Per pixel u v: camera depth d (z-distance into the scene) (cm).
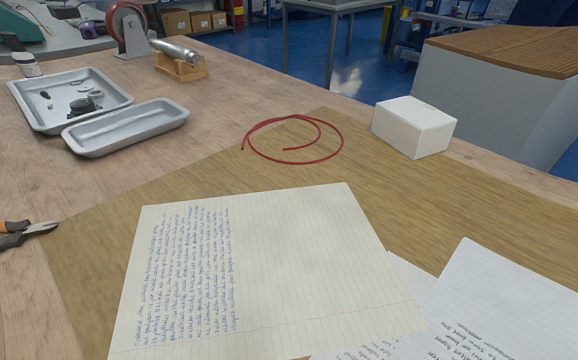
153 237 35.7
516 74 126.2
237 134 55.3
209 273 31.9
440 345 26.2
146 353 25.6
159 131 54.1
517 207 40.1
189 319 28.0
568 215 39.0
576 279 31.8
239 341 26.5
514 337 26.8
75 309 28.6
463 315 28.3
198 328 27.4
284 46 314.7
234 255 33.7
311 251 34.2
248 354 25.7
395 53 401.1
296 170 46.3
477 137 149.2
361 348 26.1
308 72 342.9
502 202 40.8
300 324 27.7
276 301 29.5
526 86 124.7
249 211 39.1
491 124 141.4
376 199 41.2
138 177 45.1
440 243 35.3
